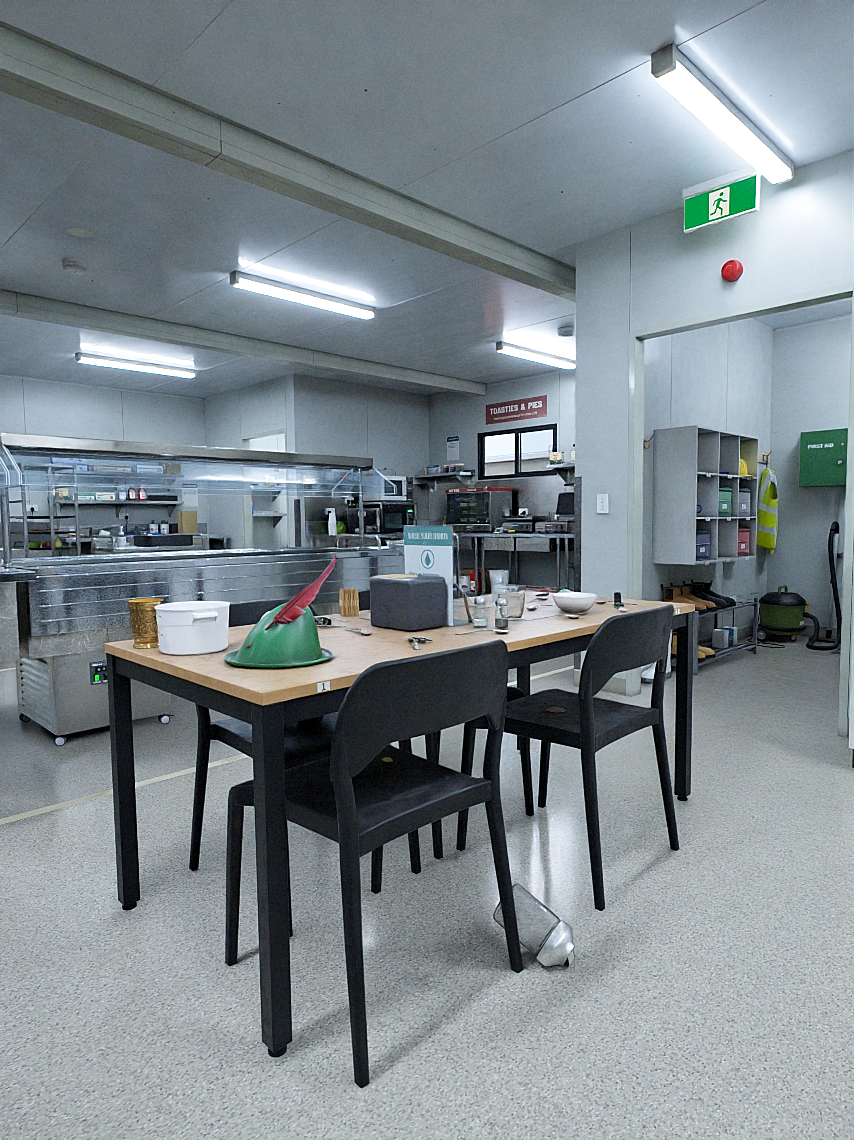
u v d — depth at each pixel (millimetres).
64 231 3956
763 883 2017
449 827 2408
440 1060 1370
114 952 1727
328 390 8138
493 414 8490
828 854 2185
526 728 2074
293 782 1619
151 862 2183
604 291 4100
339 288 4977
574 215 3823
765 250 3457
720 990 1563
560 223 3925
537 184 3464
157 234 4010
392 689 1312
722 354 5482
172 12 2269
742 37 2418
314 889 2012
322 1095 1290
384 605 2069
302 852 2238
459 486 8964
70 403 8139
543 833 2354
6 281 4759
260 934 1375
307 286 4927
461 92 2710
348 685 1452
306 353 6710
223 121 2879
